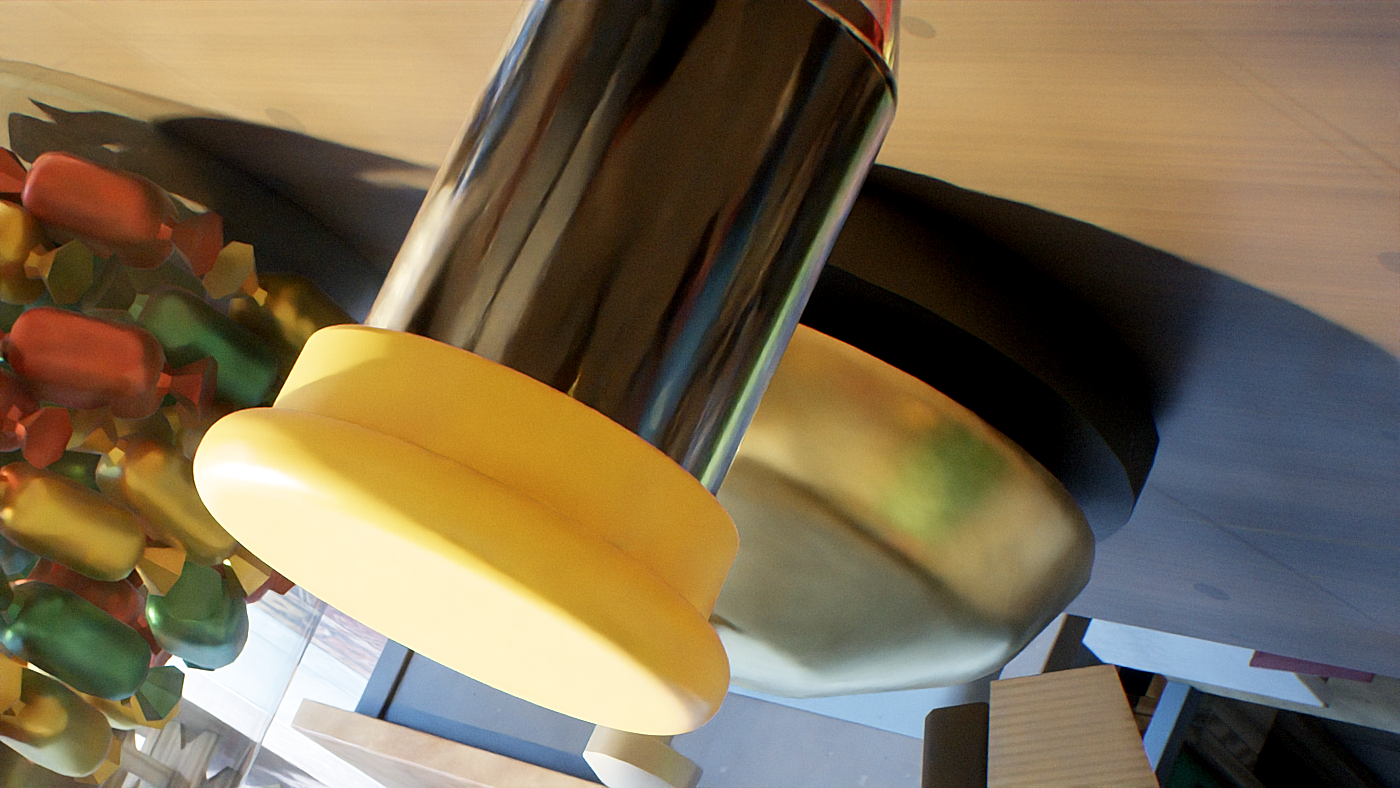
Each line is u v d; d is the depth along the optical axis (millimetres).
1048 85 270
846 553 314
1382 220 265
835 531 311
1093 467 325
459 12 317
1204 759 3431
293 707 7650
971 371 312
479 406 125
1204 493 355
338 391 128
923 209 309
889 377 306
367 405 126
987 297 307
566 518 123
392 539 124
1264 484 342
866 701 3244
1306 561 361
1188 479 352
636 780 336
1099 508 338
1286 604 380
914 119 290
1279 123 257
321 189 399
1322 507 341
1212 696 3386
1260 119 258
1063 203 293
